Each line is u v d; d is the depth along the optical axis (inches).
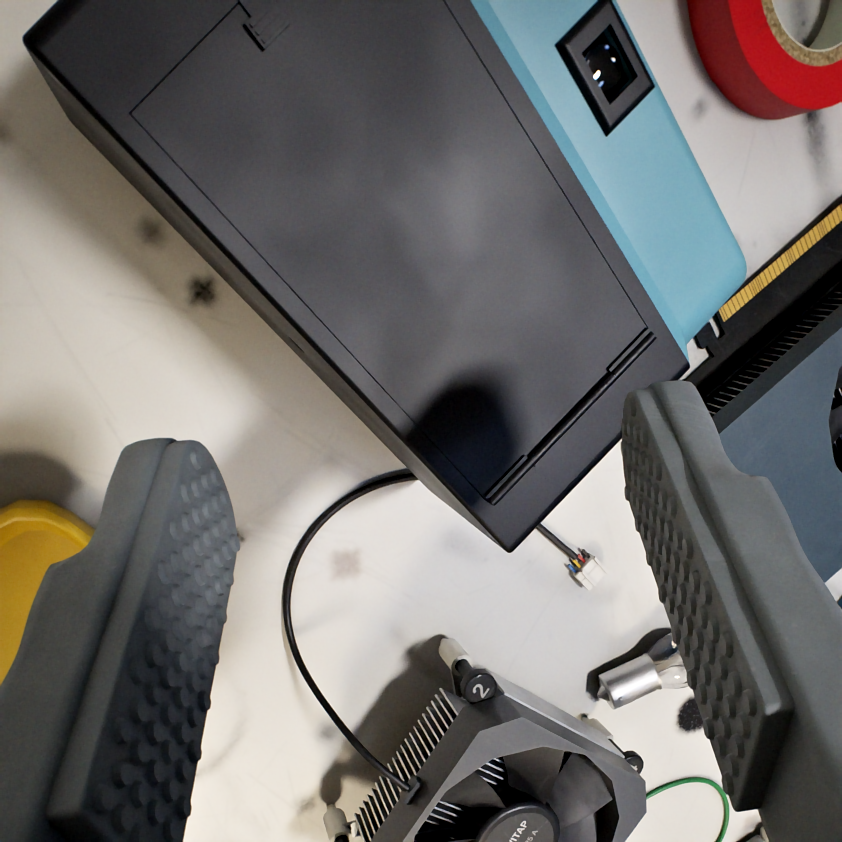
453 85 5.43
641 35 8.76
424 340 6.03
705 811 14.73
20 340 7.46
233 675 9.69
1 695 3.23
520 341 6.36
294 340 6.65
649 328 6.80
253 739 10.15
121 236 7.47
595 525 11.11
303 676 9.57
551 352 6.51
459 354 6.19
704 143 9.57
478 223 5.86
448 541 10.22
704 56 9.07
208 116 4.92
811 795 3.04
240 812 10.49
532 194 5.95
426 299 5.92
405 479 9.54
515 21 5.46
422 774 9.46
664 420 4.46
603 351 6.71
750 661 3.25
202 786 10.10
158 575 3.84
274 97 5.03
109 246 7.46
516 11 5.43
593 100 5.83
